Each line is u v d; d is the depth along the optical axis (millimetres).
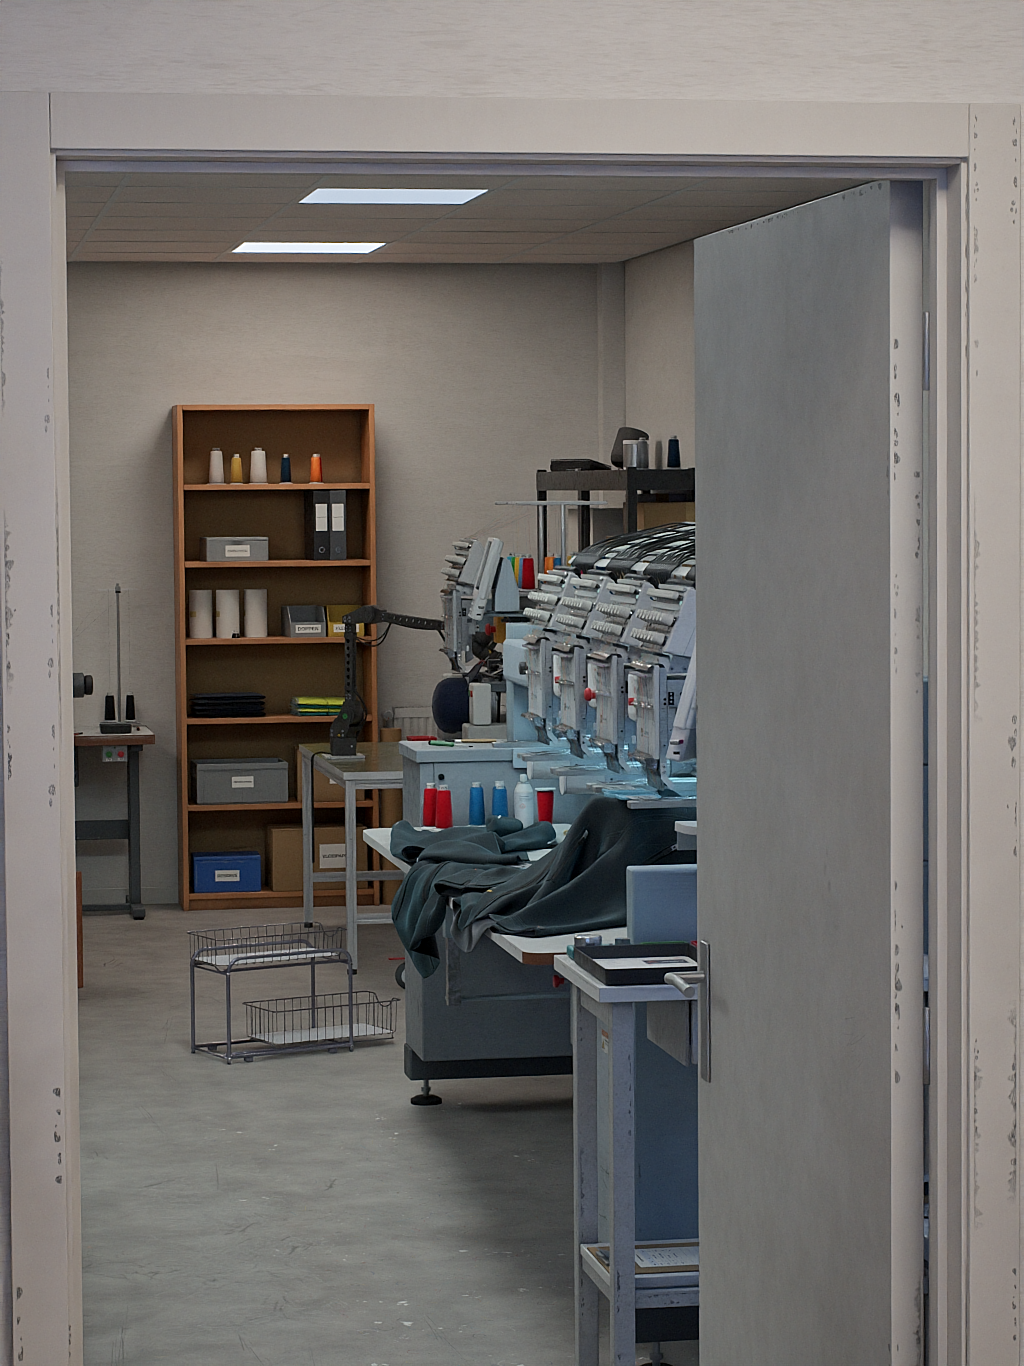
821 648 4238
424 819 9315
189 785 14407
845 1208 4174
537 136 3694
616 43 3719
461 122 3679
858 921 4093
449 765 9395
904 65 3776
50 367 3616
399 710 14461
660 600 7587
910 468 3932
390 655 14542
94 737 13772
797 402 4331
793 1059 4410
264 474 14249
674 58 3731
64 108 3604
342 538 14180
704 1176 4924
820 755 4252
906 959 3964
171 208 11536
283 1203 8363
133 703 14240
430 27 3682
